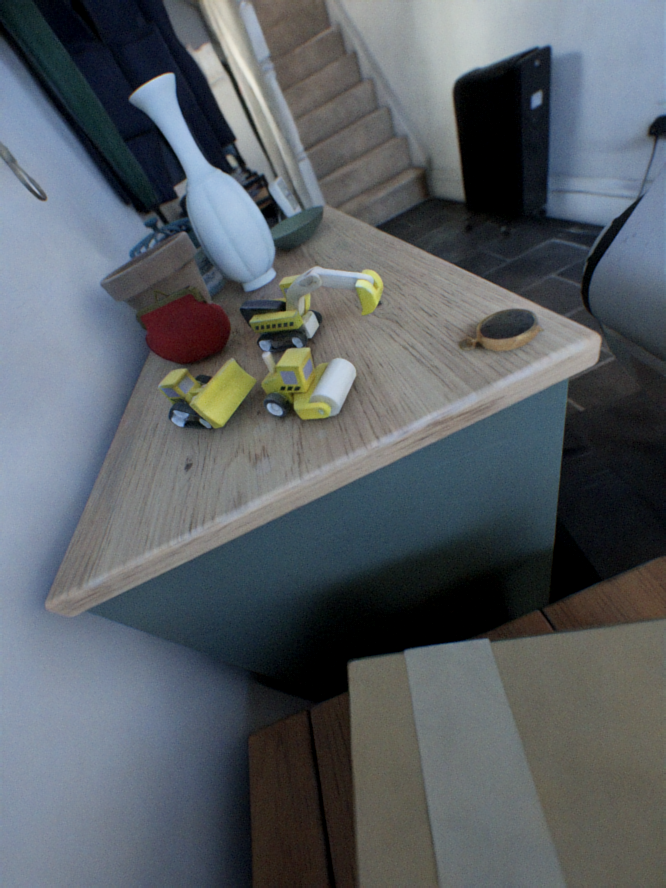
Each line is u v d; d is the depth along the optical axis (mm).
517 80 1300
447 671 178
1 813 167
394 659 192
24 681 199
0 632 199
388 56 2408
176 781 255
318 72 2931
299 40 2940
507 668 170
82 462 310
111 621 265
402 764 162
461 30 1707
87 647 240
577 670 160
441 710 169
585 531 546
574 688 157
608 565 505
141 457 278
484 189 1742
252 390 281
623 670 154
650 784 131
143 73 721
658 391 444
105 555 212
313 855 242
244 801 303
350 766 266
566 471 622
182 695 294
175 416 273
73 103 571
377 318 280
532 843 133
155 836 225
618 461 620
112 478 274
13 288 329
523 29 1409
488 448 224
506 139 1488
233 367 256
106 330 443
